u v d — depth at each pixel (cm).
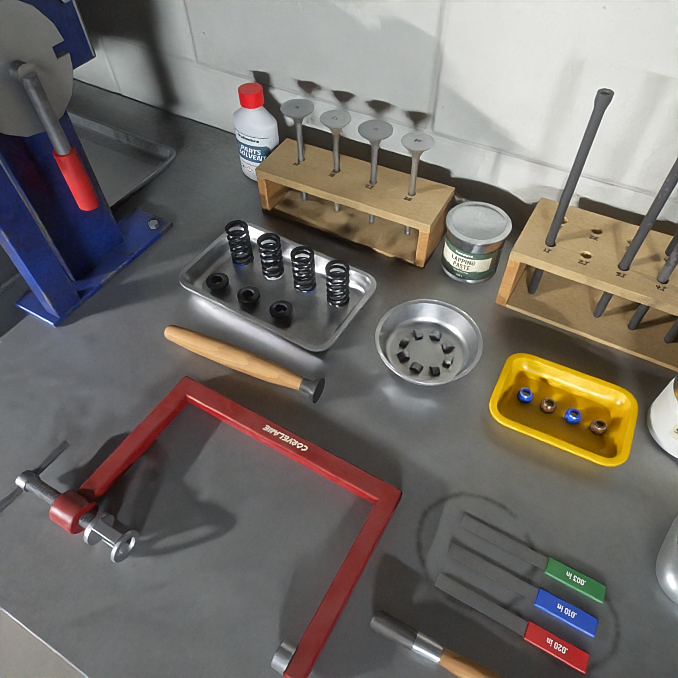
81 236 69.5
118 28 91.4
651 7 53.4
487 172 74.5
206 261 72.5
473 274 70.0
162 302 70.2
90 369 63.9
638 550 50.5
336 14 69.9
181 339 63.9
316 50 74.9
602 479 54.7
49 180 62.6
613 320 66.4
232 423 57.8
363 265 73.8
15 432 59.0
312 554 50.6
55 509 50.6
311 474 55.4
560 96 63.1
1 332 67.5
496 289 70.7
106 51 96.6
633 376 62.1
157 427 56.9
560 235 63.6
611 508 52.9
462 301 69.5
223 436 58.2
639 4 53.7
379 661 45.3
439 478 54.9
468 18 62.3
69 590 49.1
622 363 63.2
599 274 59.6
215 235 78.0
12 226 57.4
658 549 50.5
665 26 53.9
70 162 58.7
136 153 90.5
